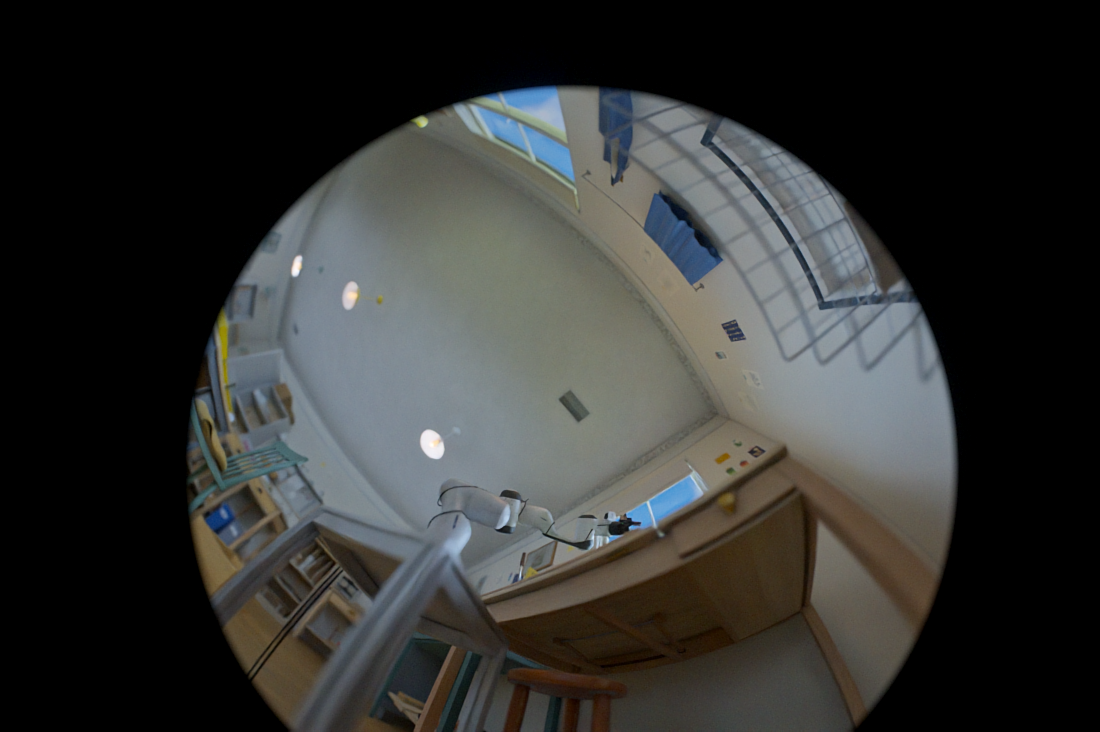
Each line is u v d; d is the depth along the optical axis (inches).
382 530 10.30
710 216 14.43
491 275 58.25
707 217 14.93
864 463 15.43
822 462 25.94
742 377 39.70
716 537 12.08
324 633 49.44
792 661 13.39
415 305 63.94
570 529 85.23
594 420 80.26
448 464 98.28
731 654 20.18
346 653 3.86
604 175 18.70
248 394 44.06
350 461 107.51
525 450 89.60
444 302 63.50
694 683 20.20
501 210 44.93
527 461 91.89
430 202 40.50
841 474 21.48
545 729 23.21
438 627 16.36
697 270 24.13
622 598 21.10
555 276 57.48
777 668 14.18
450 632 16.13
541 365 73.00
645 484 71.89
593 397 76.32
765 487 11.40
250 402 47.73
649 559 15.31
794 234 7.93
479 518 24.38
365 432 96.77
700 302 33.85
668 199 15.82
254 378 45.64
